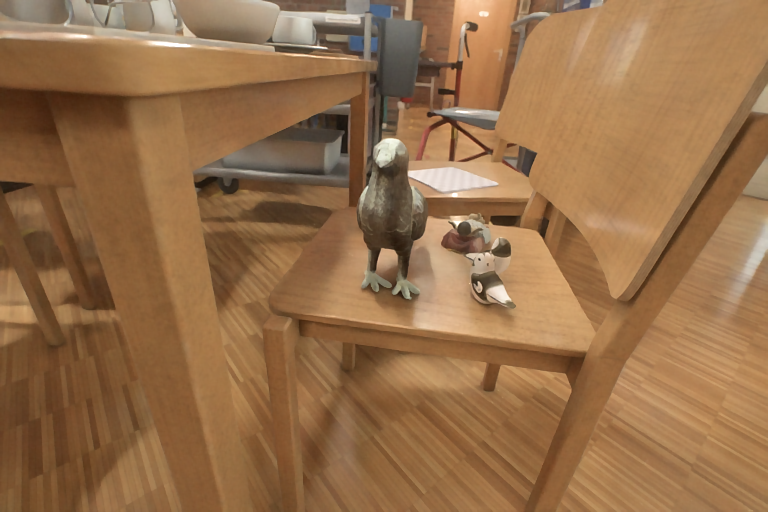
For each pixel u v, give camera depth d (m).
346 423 0.851
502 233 0.714
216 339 0.361
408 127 4.899
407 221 0.449
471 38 6.864
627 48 0.527
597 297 1.403
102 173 0.247
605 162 0.521
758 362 1.126
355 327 0.482
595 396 0.411
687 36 0.413
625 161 0.471
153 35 0.255
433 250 0.630
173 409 0.348
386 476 0.748
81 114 0.230
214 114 0.350
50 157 0.262
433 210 0.929
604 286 1.480
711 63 0.352
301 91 0.602
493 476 0.761
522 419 0.890
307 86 0.631
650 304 0.353
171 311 0.295
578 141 0.604
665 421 0.910
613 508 0.719
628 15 0.536
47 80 0.198
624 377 1.036
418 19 6.745
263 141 1.654
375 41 4.084
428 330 0.441
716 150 0.287
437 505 0.704
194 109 0.318
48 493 0.682
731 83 0.302
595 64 0.591
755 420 0.929
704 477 0.787
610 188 0.490
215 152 0.358
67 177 0.268
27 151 0.262
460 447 0.815
